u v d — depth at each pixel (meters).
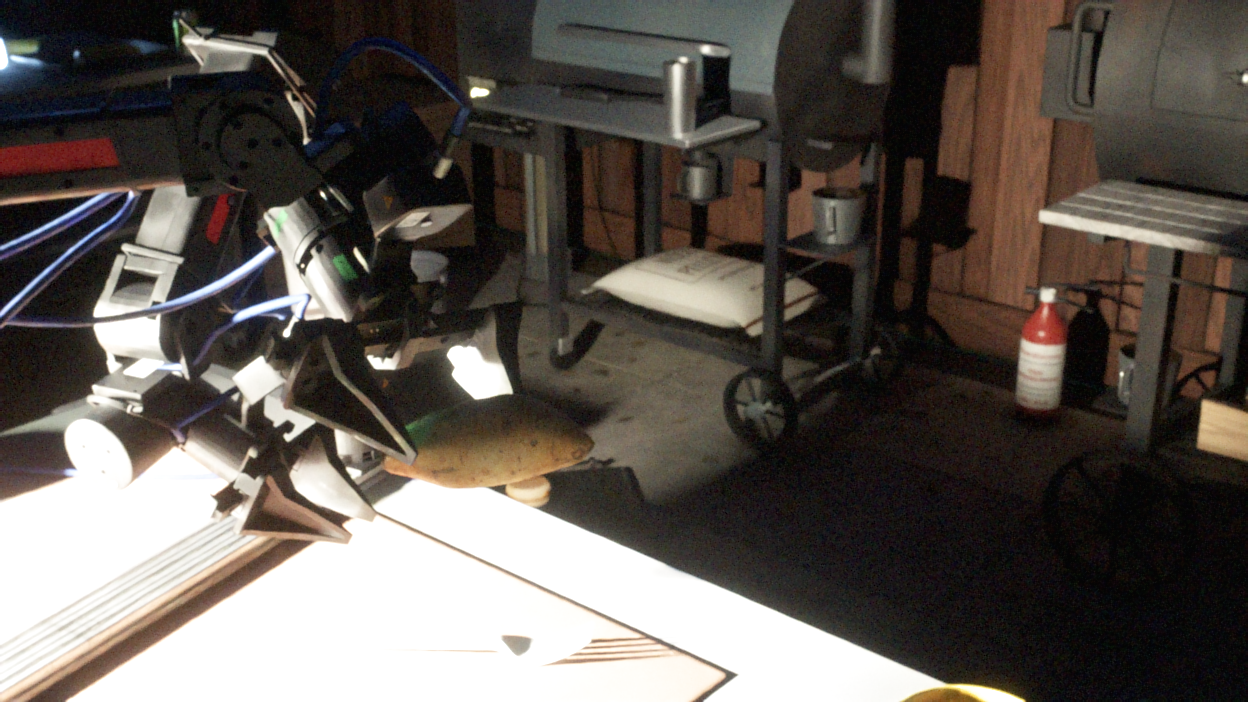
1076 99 2.803
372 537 1.298
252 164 0.829
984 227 4.053
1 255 0.878
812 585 2.959
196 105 0.818
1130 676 2.651
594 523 3.148
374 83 5.047
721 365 4.076
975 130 3.987
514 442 0.791
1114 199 2.512
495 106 3.440
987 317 4.100
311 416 0.810
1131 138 2.657
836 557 3.064
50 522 1.330
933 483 3.381
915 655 2.719
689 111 3.130
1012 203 3.953
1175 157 2.622
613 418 3.742
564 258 3.921
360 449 1.375
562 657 1.104
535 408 0.802
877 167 3.643
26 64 3.695
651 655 1.119
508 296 4.639
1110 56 2.630
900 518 3.223
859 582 2.968
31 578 1.236
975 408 3.780
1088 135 3.754
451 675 1.096
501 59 3.854
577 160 5.011
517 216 5.287
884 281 4.298
